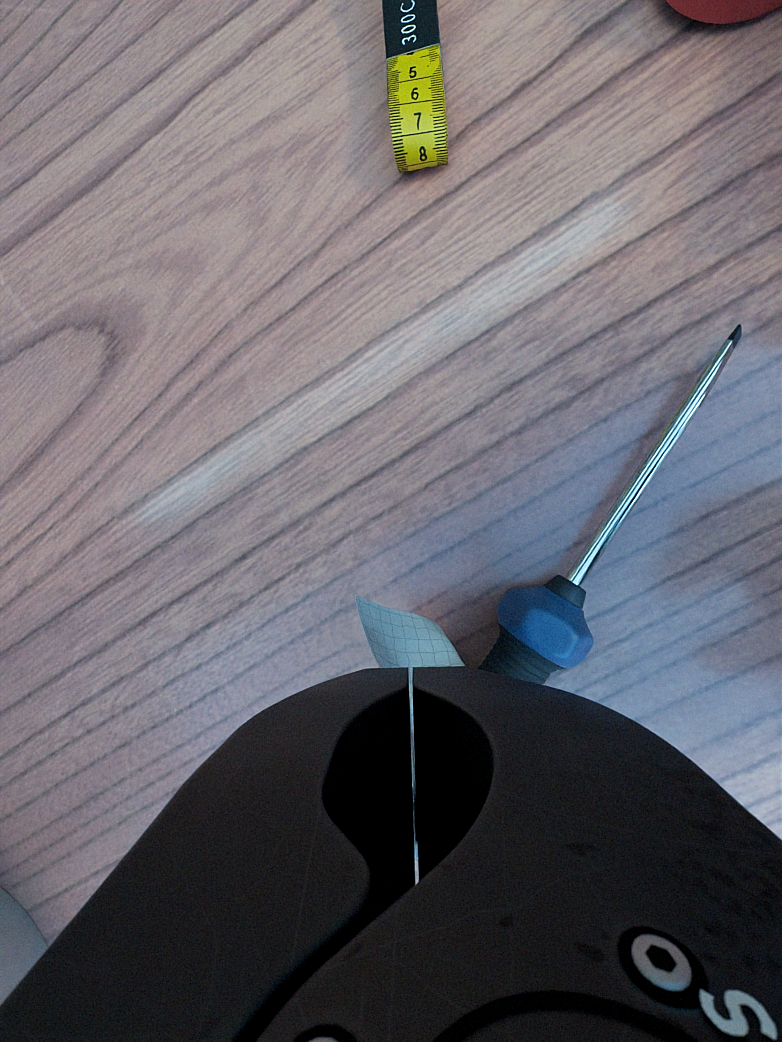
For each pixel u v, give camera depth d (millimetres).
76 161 230
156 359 213
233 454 202
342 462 191
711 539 161
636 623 164
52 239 230
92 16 233
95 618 212
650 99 174
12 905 210
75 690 212
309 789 50
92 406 219
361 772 72
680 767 52
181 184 216
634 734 60
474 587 177
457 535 179
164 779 200
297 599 192
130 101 225
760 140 165
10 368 231
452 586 179
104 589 212
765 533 157
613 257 173
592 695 166
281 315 201
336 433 192
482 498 178
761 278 162
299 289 200
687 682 160
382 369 190
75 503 218
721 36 170
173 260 214
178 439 208
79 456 219
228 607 198
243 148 210
